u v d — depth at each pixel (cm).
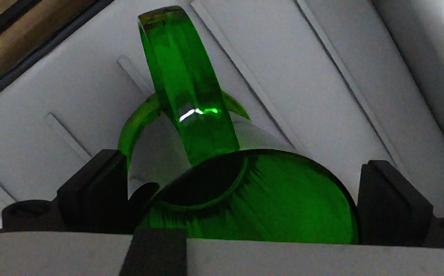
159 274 5.6
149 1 19.7
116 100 20.6
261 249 7.0
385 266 6.4
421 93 24.3
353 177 24.6
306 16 21.3
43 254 6.5
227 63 21.2
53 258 6.4
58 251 6.7
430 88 23.1
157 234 7.3
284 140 23.0
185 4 20.1
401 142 24.6
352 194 24.9
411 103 24.1
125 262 6.0
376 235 12.1
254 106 22.1
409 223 10.3
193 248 7.0
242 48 21.2
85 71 19.9
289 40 21.6
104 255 6.5
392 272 6.2
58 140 20.5
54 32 22.1
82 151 20.7
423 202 10.4
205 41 20.7
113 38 19.8
